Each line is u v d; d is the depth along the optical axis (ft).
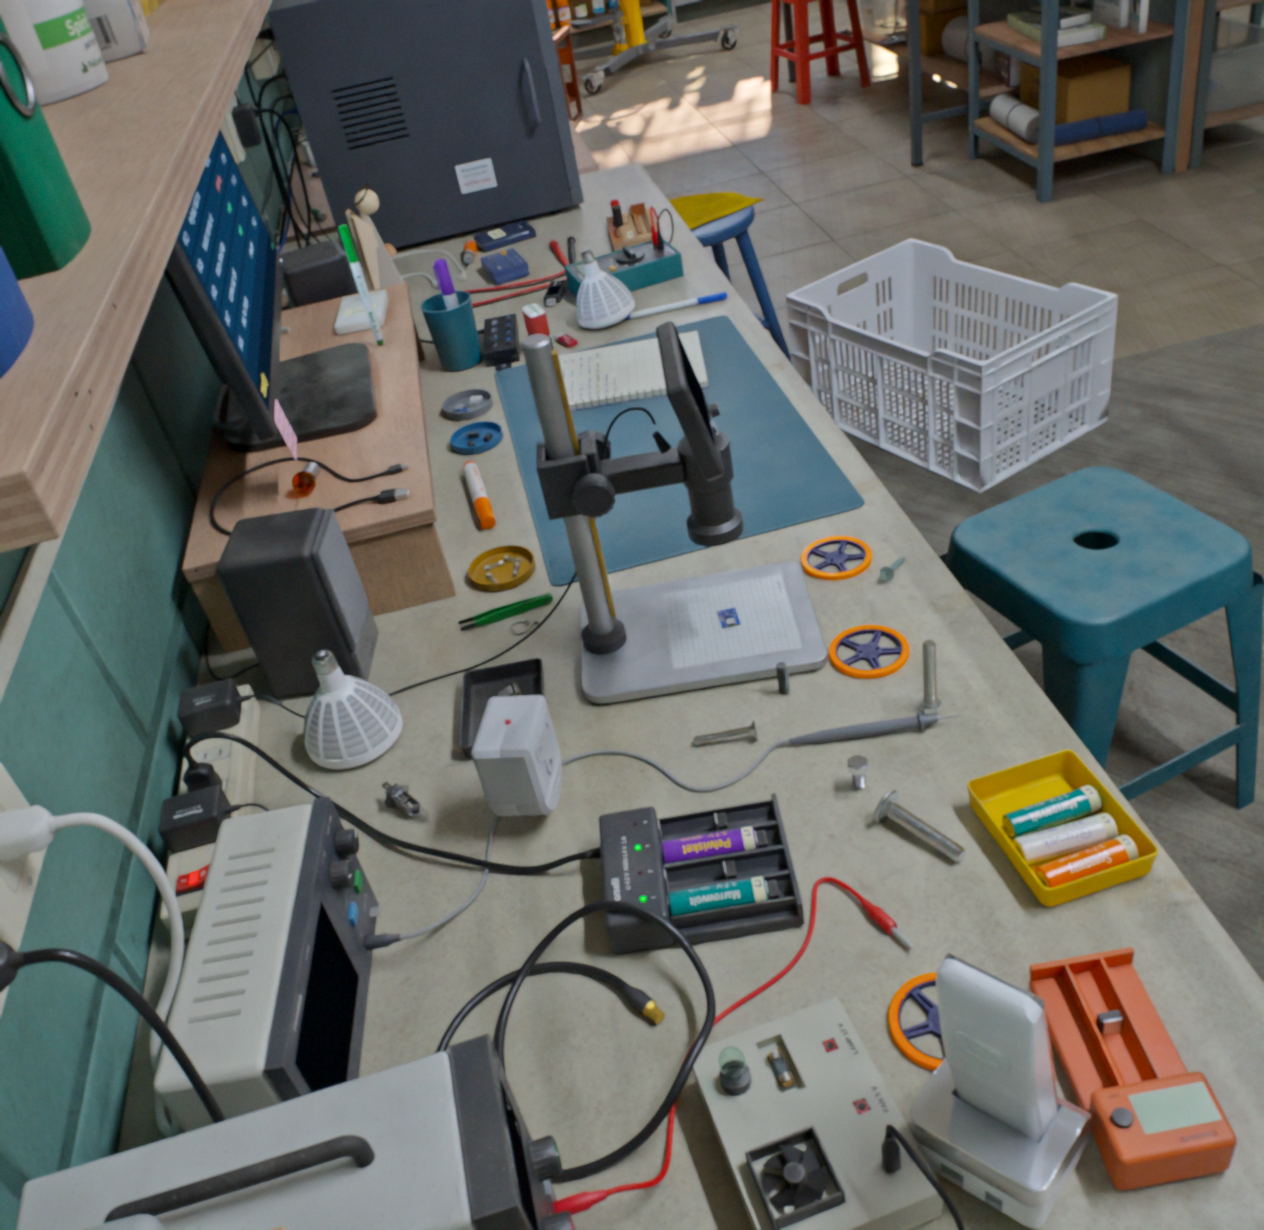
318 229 7.214
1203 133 12.907
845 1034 2.220
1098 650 4.706
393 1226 1.617
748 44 19.813
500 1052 2.405
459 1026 2.494
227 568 3.204
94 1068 2.404
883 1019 2.340
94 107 1.924
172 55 2.218
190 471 4.185
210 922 2.327
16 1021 2.159
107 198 1.410
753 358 4.777
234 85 2.135
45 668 2.660
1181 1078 2.029
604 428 4.520
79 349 1.003
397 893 2.819
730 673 3.184
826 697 3.106
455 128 6.268
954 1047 1.871
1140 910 2.438
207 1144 1.765
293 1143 1.743
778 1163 2.035
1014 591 4.943
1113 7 11.662
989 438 7.928
